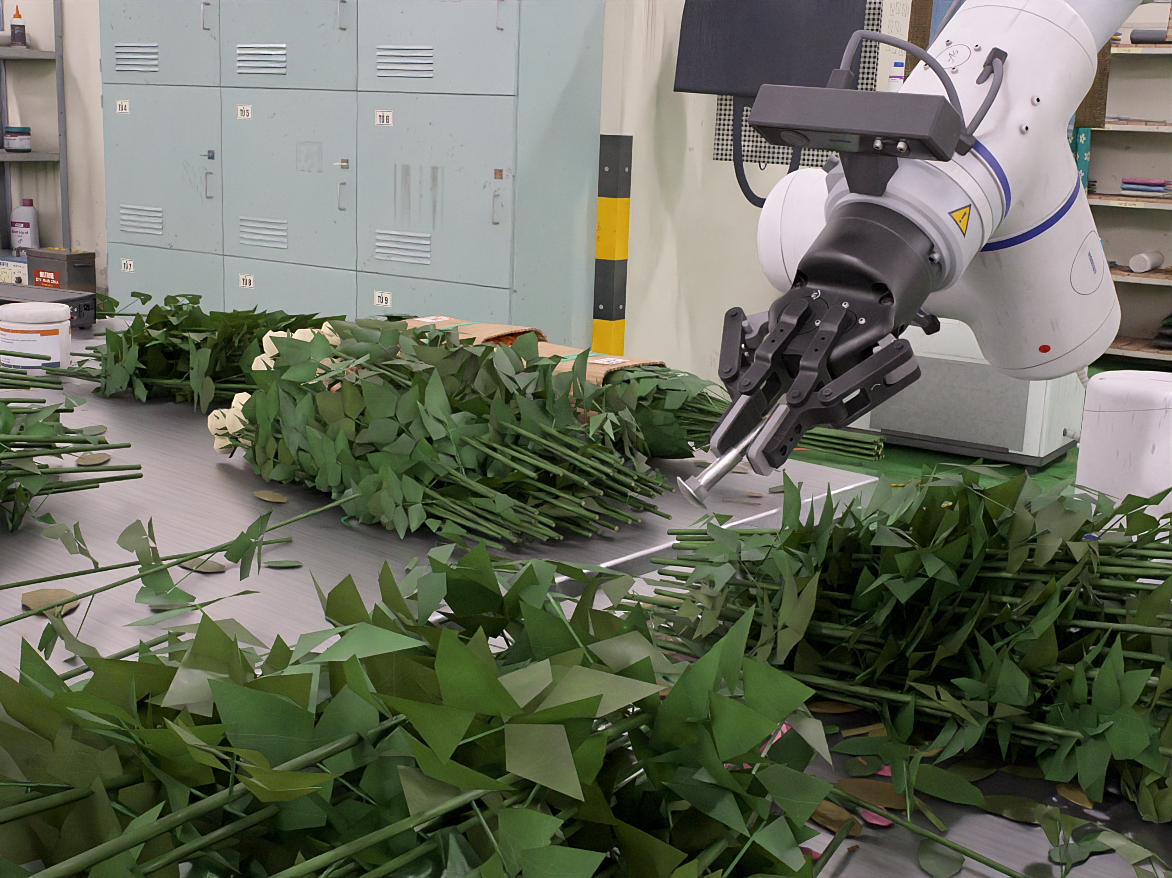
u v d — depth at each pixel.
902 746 0.894
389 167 4.453
